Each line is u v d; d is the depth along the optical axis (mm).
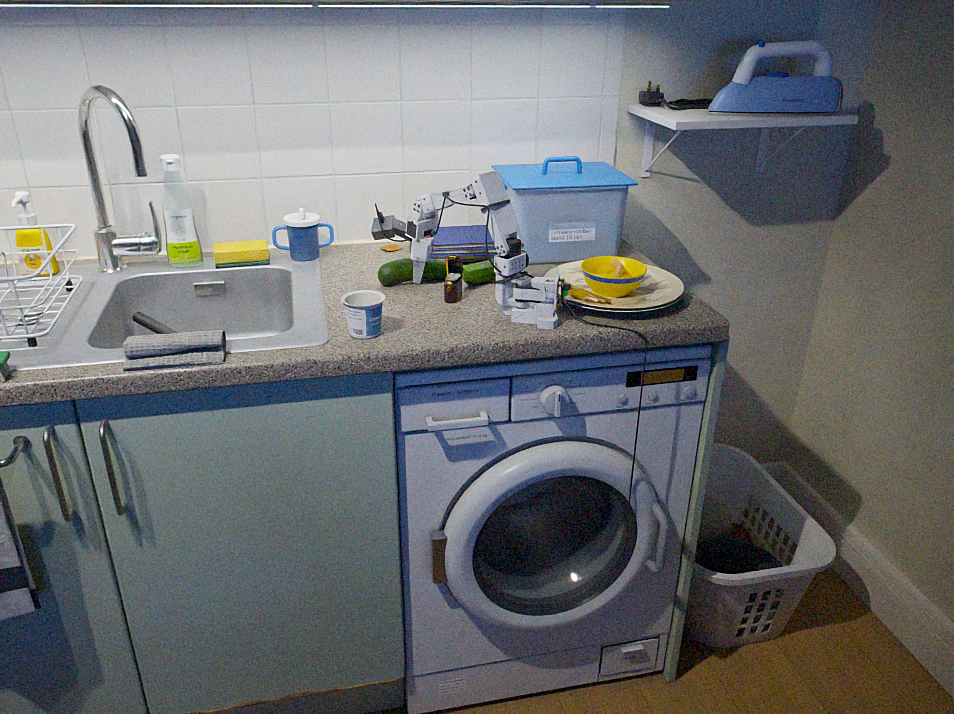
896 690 1809
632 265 1531
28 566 1271
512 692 1755
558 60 1736
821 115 1673
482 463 1472
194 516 1363
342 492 1409
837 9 1834
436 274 1572
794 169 1985
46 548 1327
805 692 1802
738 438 2318
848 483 2111
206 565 1411
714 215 1990
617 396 1469
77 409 1238
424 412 1393
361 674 1604
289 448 1348
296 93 1647
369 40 1635
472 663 1686
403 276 1546
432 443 1429
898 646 1929
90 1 1278
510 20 1679
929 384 1802
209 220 1717
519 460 1454
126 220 1679
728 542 1961
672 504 1620
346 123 1695
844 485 2128
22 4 1260
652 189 1923
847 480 2114
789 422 2335
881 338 1941
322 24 1603
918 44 1746
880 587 1997
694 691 1802
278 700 1581
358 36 1627
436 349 1308
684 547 1675
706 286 2073
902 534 1929
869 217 1945
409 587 1560
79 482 1289
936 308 1762
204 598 1440
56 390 1195
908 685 1822
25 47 1507
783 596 1846
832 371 2136
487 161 1797
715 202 1975
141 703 1511
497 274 1392
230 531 1392
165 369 1225
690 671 1854
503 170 1726
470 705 1762
